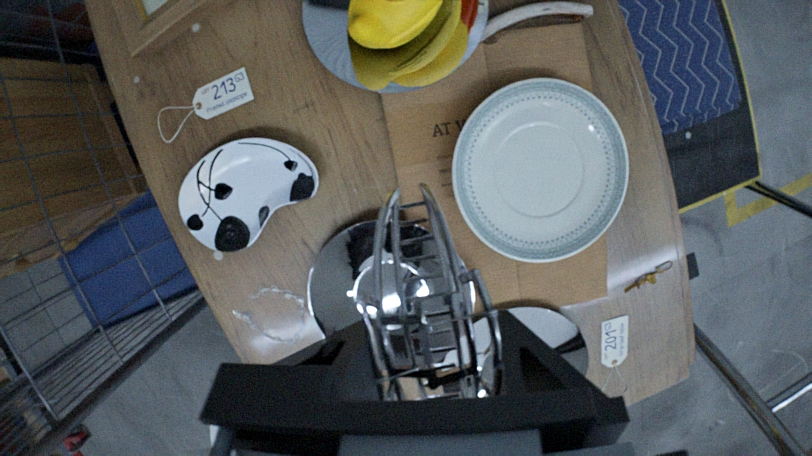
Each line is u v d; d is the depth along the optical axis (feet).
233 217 1.102
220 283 1.189
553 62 0.963
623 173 0.969
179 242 1.228
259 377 0.279
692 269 2.728
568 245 1.040
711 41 2.045
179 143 1.070
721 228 3.455
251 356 1.260
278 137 1.059
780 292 3.627
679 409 4.104
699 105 2.172
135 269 3.234
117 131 2.574
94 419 4.604
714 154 2.323
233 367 0.289
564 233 1.053
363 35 0.812
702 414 4.133
